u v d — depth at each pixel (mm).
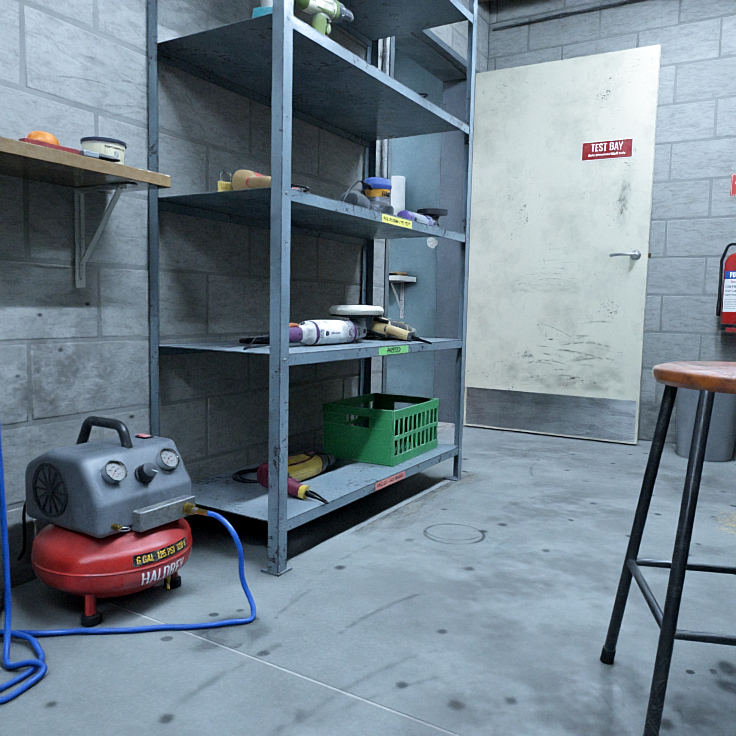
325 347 1983
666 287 3545
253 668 1285
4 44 1519
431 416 2688
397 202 4186
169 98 1937
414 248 4304
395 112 2429
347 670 1286
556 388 3679
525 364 3755
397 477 2267
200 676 1254
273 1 1615
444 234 2467
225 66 1995
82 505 1410
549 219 3637
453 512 2293
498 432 3794
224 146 2140
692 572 1810
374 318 2471
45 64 1606
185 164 2004
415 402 2715
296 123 2448
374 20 2626
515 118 3691
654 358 3598
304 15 2449
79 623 1449
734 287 3234
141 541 1461
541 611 1556
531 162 3664
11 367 1581
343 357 1930
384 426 2348
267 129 2312
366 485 2095
